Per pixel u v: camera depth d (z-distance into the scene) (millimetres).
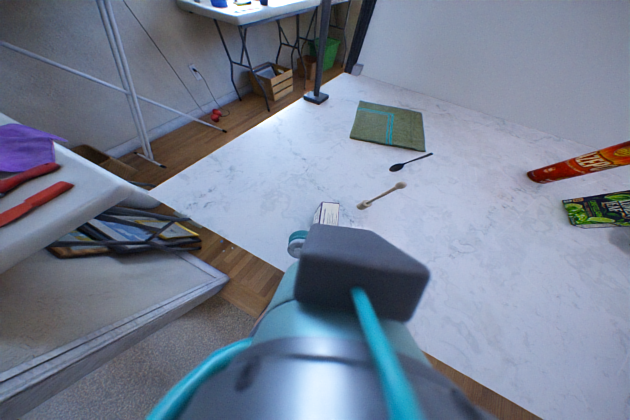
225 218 227
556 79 314
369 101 403
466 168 311
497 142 359
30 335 277
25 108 786
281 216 234
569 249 243
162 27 964
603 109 320
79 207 292
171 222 607
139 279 534
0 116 386
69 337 301
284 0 1052
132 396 643
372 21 361
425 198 269
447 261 220
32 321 297
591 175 328
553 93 332
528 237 247
